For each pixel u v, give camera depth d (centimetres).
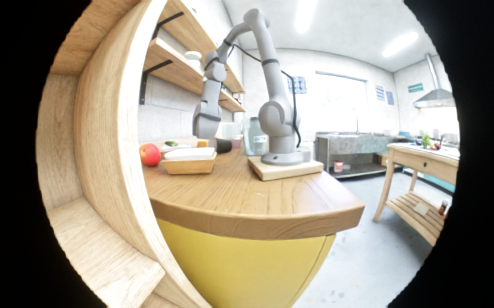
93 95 7.4
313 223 12.5
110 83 6.5
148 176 25.1
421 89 84.1
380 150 171.1
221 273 16.0
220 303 19.7
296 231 12.9
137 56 7.0
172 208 15.2
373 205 111.7
